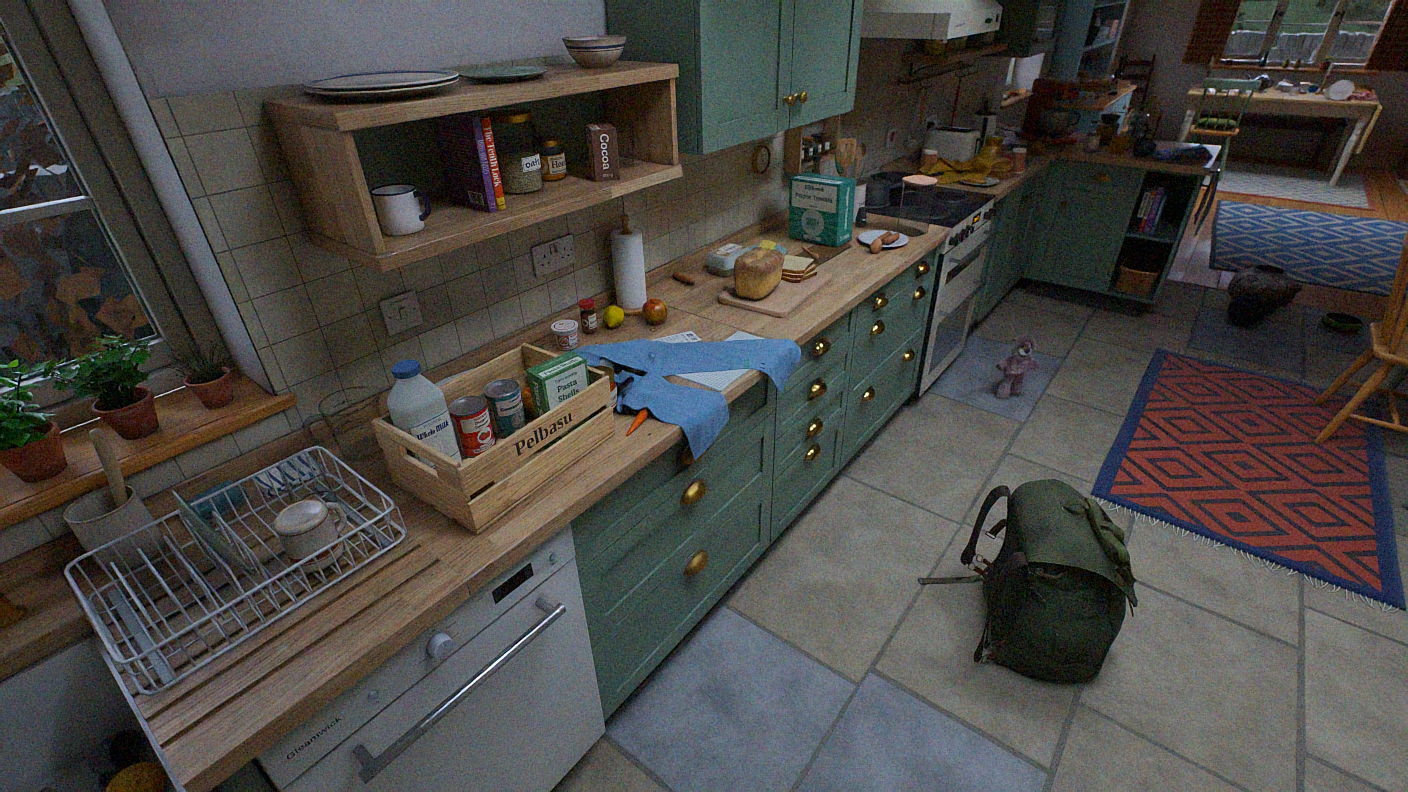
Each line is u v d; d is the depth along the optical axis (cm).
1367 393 269.1
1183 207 398.8
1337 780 166.0
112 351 114.5
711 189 228.3
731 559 203.8
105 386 117.0
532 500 127.0
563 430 130.3
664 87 161.8
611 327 189.9
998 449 286.1
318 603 106.4
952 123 371.6
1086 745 174.9
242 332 130.2
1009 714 182.6
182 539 119.7
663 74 156.1
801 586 223.1
